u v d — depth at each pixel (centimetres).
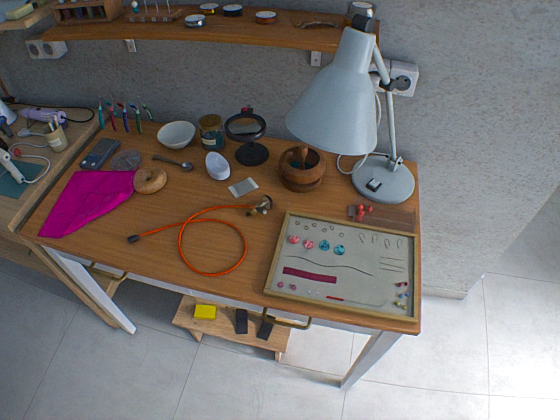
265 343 105.5
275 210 78.1
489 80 68.0
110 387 115.2
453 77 70.3
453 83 71.3
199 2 70.5
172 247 71.2
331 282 65.5
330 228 74.0
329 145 42.1
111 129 98.4
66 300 138.1
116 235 73.0
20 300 136.1
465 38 62.8
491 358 122.2
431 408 111.3
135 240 71.4
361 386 118.3
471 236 108.6
